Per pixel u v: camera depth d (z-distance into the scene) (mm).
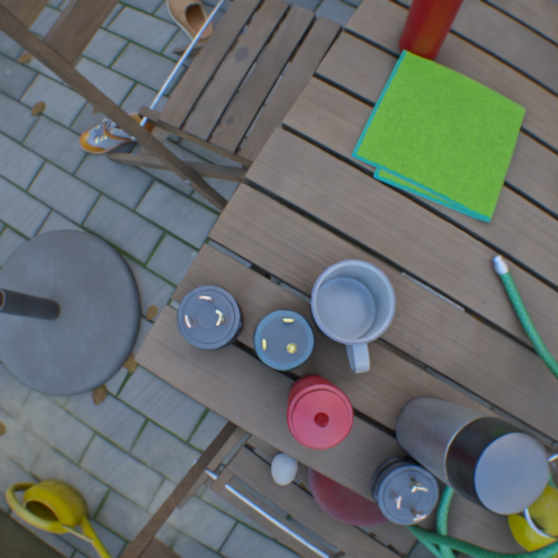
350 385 569
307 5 1426
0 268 1330
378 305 560
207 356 574
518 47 624
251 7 938
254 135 902
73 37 717
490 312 579
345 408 394
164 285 1321
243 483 1258
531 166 602
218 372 571
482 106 607
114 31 1420
